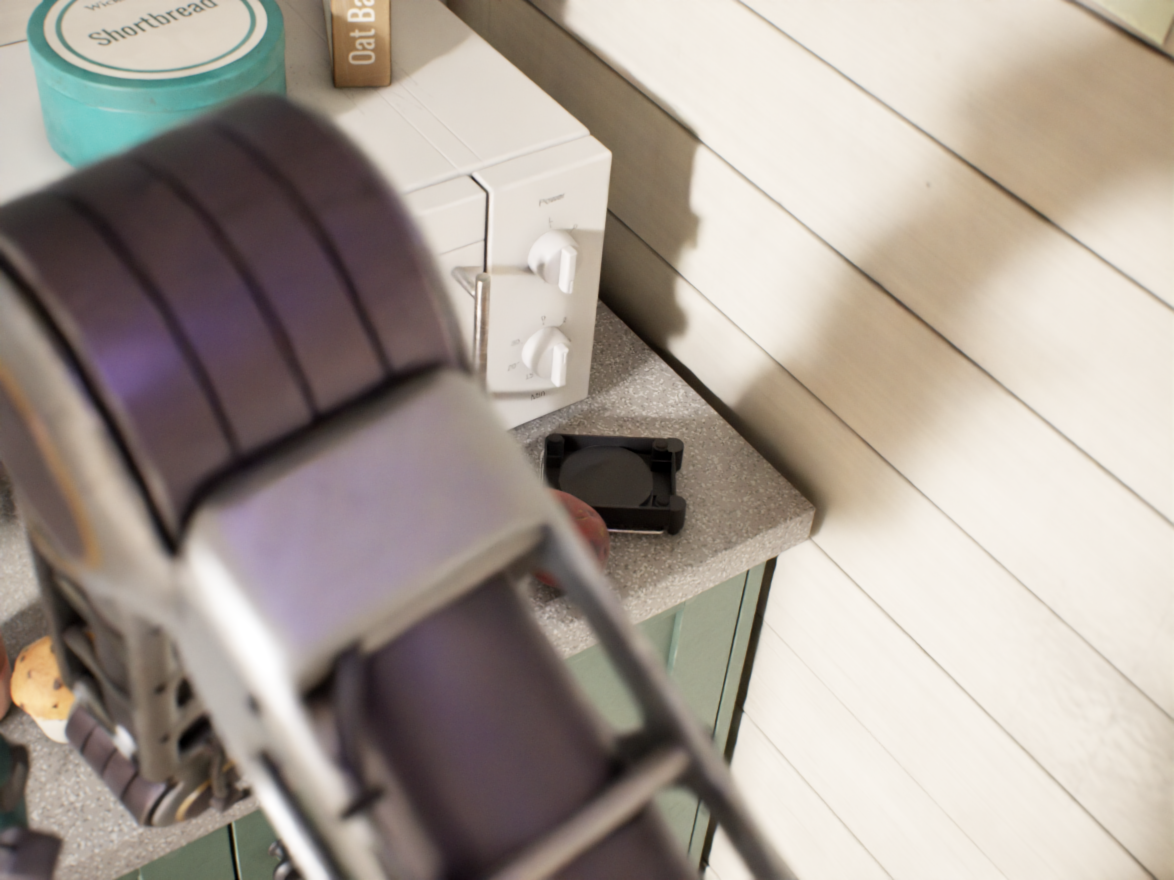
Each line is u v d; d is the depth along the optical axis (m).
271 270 0.372
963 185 1.094
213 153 0.386
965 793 1.331
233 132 0.395
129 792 0.778
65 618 0.685
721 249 1.363
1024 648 1.205
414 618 0.381
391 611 0.369
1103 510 1.086
